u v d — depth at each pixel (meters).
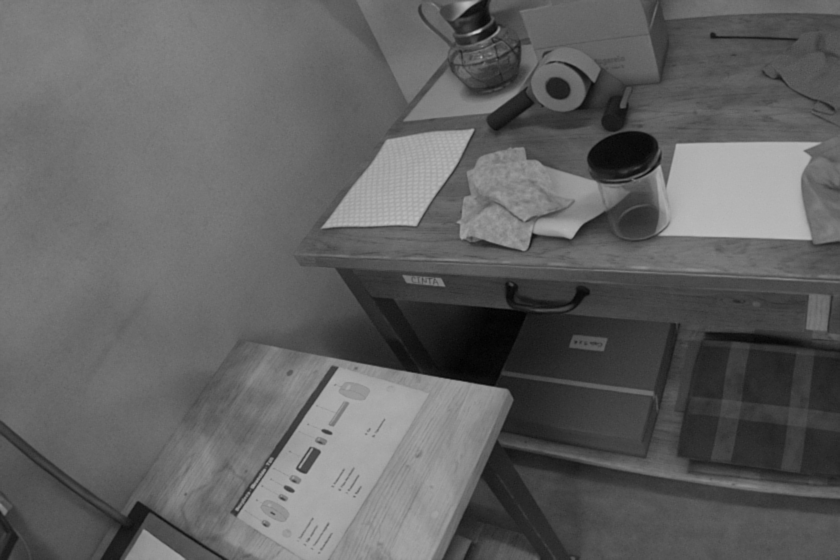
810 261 0.560
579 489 1.416
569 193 0.813
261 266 1.205
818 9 0.885
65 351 0.863
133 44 0.929
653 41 0.886
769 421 1.121
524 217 0.754
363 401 0.902
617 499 1.352
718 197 0.685
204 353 1.096
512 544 1.205
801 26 0.879
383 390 0.902
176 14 0.993
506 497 0.949
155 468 0.982
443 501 0.722
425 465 0.773
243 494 0.860
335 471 0.825
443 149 1.039
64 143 0.844
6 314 0.776
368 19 1.423
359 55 1.414
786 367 1.142
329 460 0.844
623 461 1.257
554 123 0.961
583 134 0.904
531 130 0.974
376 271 1.000
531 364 1.442
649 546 1.231
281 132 1.229
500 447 0.887
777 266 0.577
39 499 0.807
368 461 0.815
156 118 0.984
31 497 0.795
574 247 0.734
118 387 0.946
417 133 1.136
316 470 0.840
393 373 0.920
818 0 0.871
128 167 0.947
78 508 0.869
